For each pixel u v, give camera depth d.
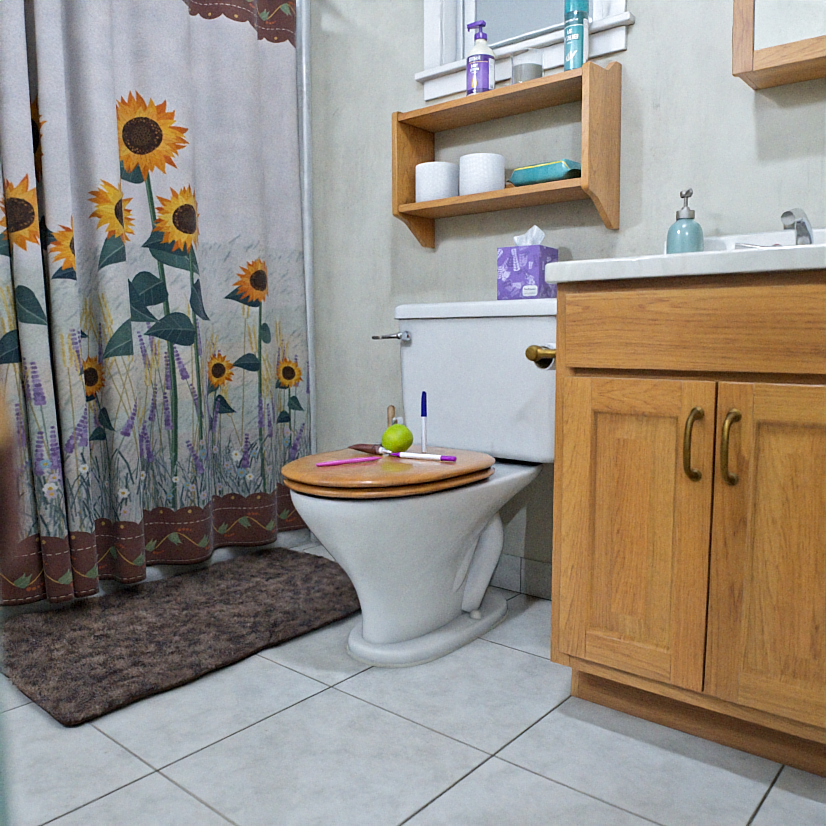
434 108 1.884
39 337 1.710
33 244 1.696
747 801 1.092
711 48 1.585
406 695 1.442
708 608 1.143
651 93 1.680
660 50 1.657
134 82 1.969
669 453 1.171
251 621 1.783
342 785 1.146
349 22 2.259
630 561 1.223
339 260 2.371
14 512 0.252
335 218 2.367
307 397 2.453
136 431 1.908
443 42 2.039
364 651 1.588
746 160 1.561
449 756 1.227
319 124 2.379
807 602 1.050
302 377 2.425
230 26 2.138
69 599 1.783
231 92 2.153
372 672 1.543
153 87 1.968
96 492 1.923
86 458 1.798
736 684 1.123
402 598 1.585
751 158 1.554
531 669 1.553
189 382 2.041
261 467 2.253
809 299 1.015
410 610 1.607
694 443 1.137
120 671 1.510
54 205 1.731
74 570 1.800
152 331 2.017
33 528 1.766
